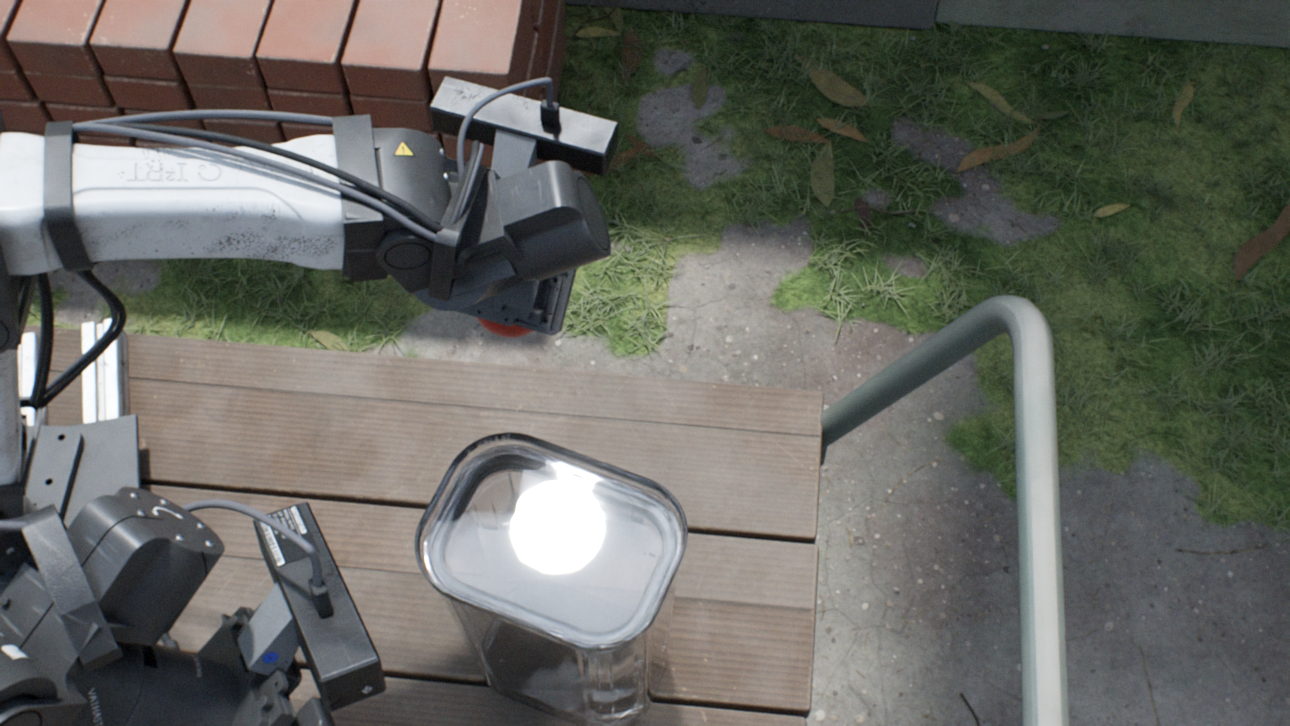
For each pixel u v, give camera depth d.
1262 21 2.378
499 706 1.112
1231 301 2.159
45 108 2.042
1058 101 2.372
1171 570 1.956
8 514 1.033
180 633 1.142
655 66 2.412
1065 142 2.328
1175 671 1.885
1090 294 2.181
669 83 2.393
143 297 2.182
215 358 1.270
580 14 2.456
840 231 2.241
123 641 0.684
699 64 2.404
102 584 0.651
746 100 2.372
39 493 1.154
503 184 0.882
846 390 2.098
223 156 0.817
